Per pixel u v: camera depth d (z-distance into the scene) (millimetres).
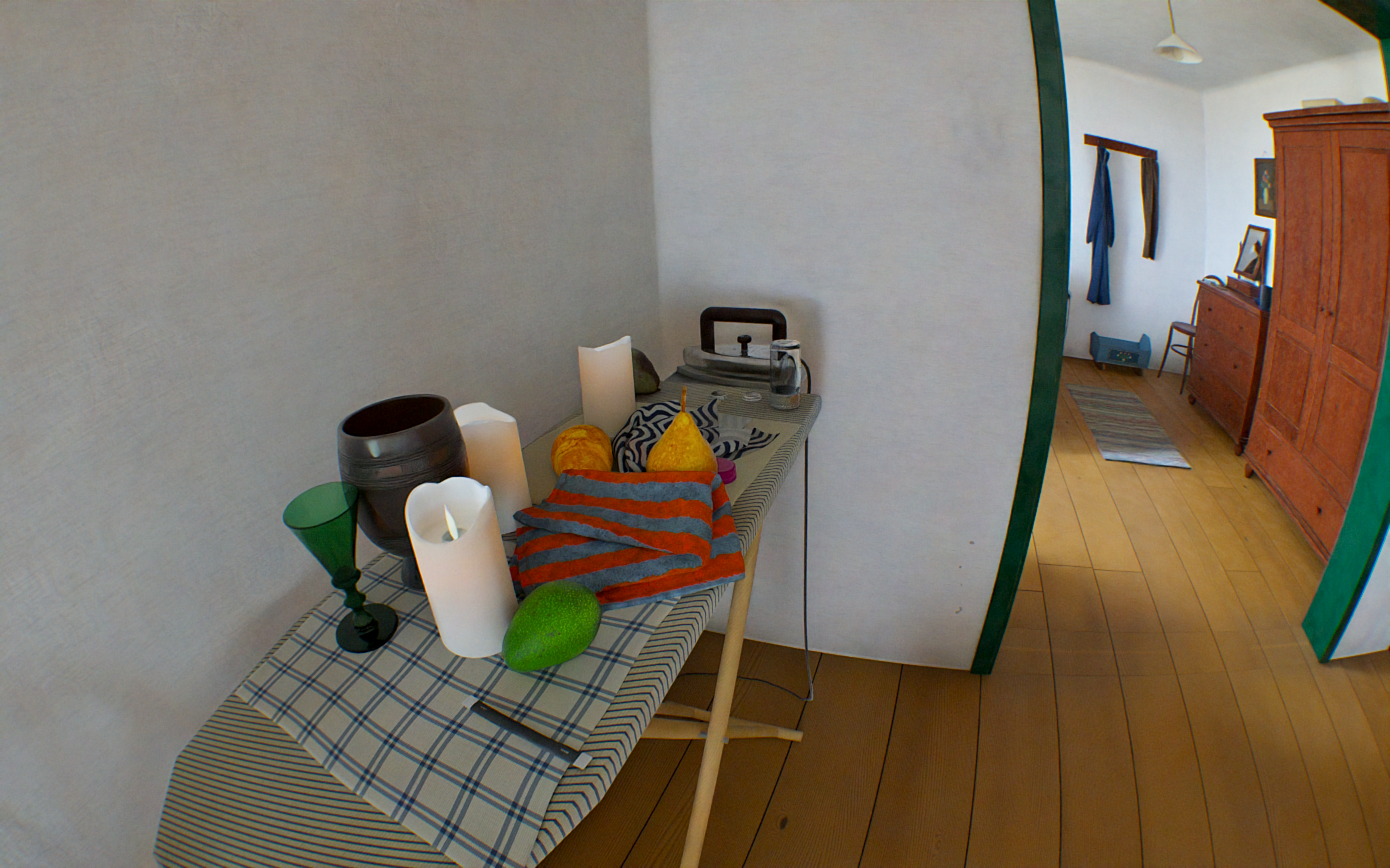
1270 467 1783
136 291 302
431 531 431
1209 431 2634
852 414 1312
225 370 422
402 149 608
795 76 1088
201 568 393
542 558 524
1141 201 3379
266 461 482
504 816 289
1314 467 1362
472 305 789
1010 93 933
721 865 970
